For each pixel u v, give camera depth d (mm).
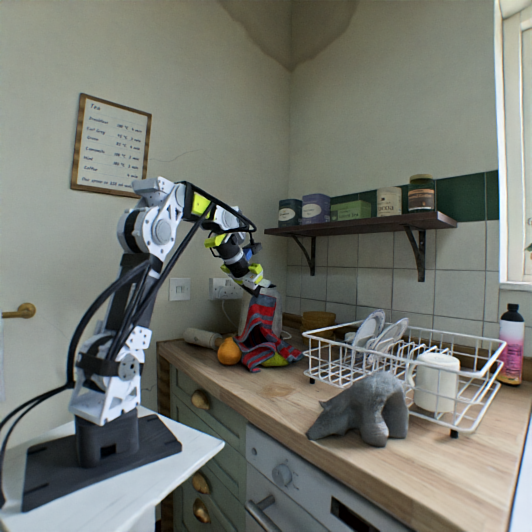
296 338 1143
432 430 464
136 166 940
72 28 797
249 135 1273
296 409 554
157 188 477
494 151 762
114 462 371
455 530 279
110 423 372
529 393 597
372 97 1077
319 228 1023
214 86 1145
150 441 430
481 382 667
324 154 1265
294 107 1419
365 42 1097
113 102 879
